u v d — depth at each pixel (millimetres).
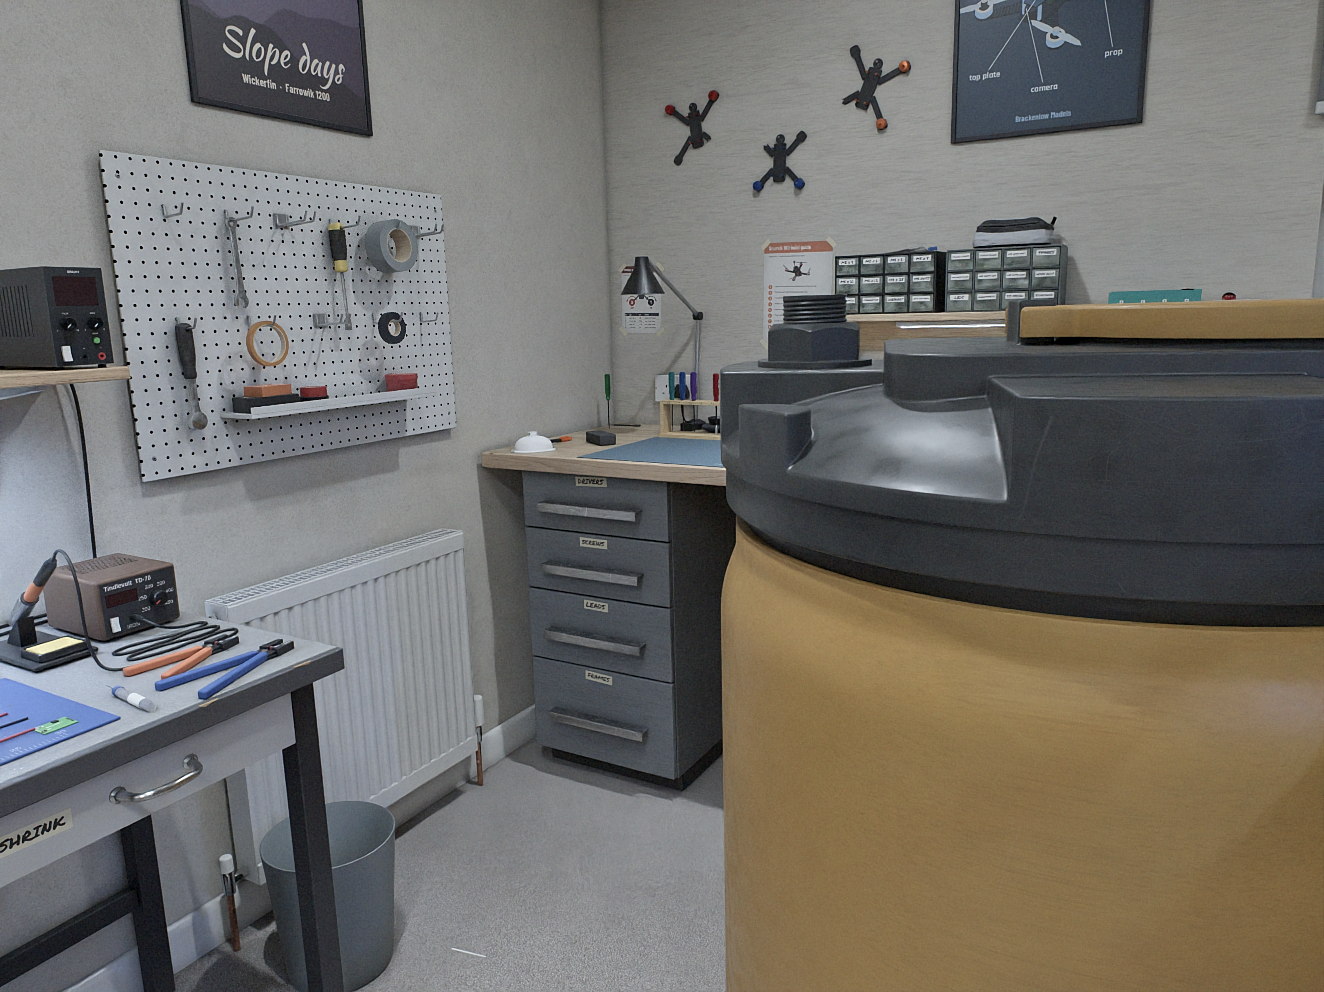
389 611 2153
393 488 2263
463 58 2364
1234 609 811
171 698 1218
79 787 1095
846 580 979
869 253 2581
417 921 1973
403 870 2156
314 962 1469
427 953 1873
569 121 2770
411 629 2219
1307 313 928
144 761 1162
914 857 939
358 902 1735
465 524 2499
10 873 1036
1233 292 2173
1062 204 2319
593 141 2884
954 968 932
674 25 2750
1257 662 803
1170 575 790
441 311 2331
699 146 2773
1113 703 827
